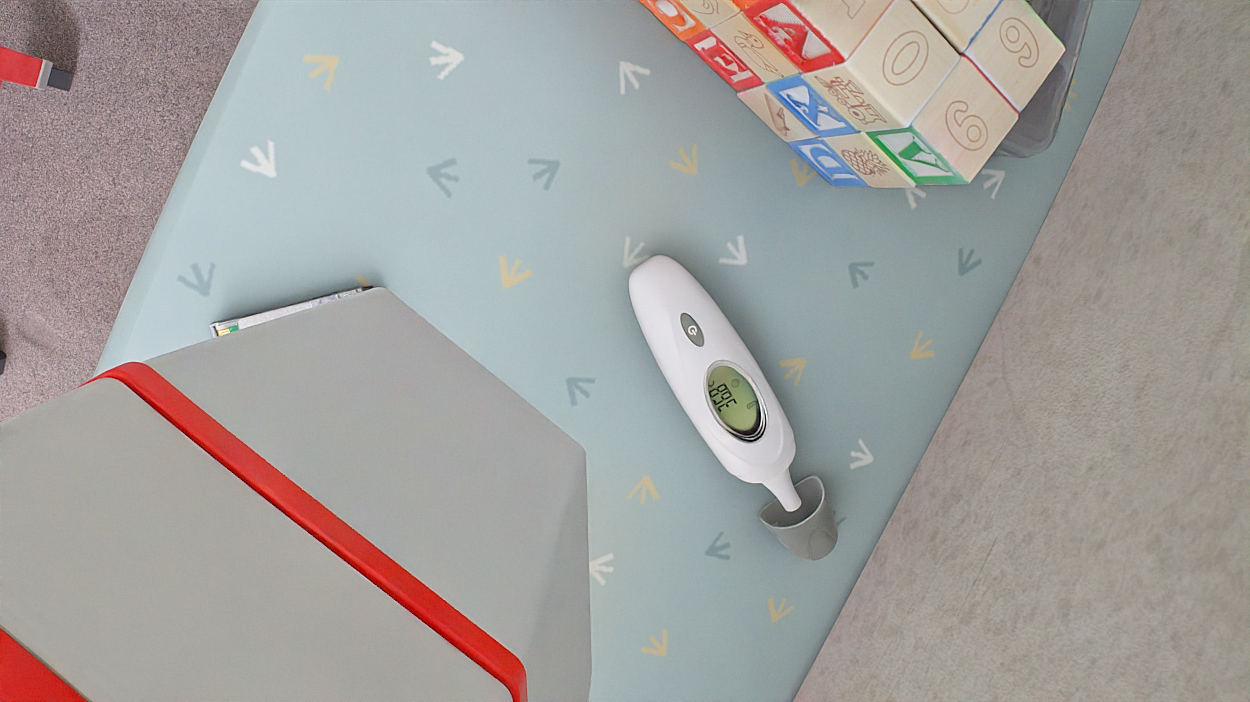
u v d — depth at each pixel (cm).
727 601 38.0
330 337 8.0
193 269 30.2
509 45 31.4
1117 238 37.6
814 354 36.7
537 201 32.7
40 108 100.7
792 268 35.7
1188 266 33.2
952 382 38.7
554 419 34.5
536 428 9.7
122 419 5.1
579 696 9.5
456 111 31.3
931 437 39.1
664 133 33.4
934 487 41.9
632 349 34.7
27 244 103.2
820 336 36.6
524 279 33.1
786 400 36.8
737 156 34.3
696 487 36.6
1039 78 26.8
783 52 27.5
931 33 25.5
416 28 30.5
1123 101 40.6
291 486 5.7
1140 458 31.8
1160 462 30.8
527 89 31.8
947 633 37.1
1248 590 25.5
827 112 29.3
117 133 103.7
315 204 30.8
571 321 33.9
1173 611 27.6
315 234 31.0
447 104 31.2
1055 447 36.1
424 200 31.7
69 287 105.5
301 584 5.1
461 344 33.0
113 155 104.0
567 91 32.2
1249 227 30.9
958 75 26.0
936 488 41.8
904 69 25.5
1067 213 41.4
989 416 40.6
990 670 34.1
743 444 33.9
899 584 41.3
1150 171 37.2
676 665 38.0
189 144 106.1
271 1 29.3
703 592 37.6
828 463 37.9
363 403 7.4
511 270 32.9
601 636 36.8
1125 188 38.3
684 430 35.9
